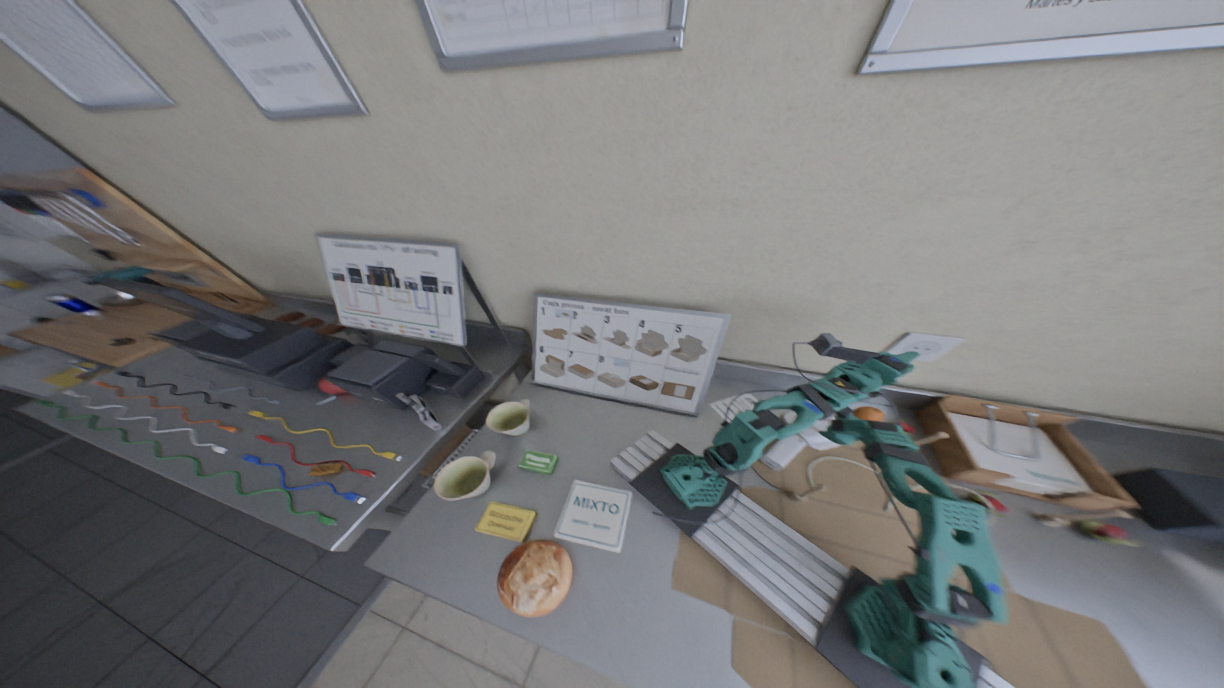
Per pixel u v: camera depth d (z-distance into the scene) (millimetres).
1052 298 437
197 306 620
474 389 782
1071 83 282
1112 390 531
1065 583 422
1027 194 353
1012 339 505
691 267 564
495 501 546
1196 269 366
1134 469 547
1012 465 524
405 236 715
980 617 290
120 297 1300
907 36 283
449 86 429
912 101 319
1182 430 532
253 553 1171
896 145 350
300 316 1124
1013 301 455
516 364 886
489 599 432
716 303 619
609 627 404
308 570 1118
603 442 637
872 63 298
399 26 388
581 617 413
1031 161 331
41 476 1484
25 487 1439
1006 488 522
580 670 887
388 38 402
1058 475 507
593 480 570
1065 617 393
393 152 540
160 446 674
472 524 515
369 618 1001
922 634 321
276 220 806
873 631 351
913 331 545
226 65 484
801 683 356
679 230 511
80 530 1268
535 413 709
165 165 747
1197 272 368
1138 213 341
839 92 328
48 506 1358
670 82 360
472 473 576
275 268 1033
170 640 976
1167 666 357
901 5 267
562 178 493
